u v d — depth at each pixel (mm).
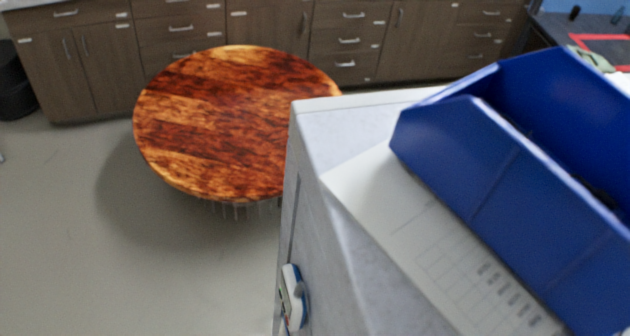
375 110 449
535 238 291
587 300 270
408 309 318
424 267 334
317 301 460
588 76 342
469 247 348
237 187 1616
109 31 1946
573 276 274
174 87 1925
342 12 2209
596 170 371
